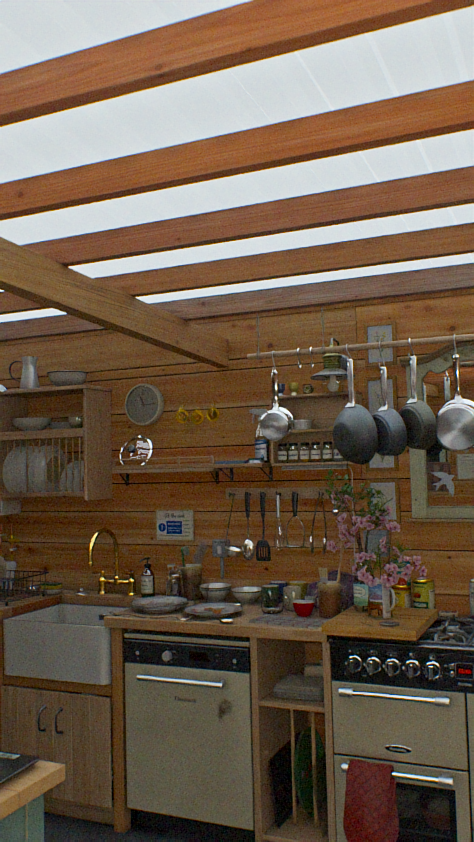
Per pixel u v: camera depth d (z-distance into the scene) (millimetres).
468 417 2919
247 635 3101
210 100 1763
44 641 3506
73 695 3437
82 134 1922
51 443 4307
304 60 1606
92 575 4129
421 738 2811
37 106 1598
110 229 2572
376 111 1759
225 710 3164
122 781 3337
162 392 4034
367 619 2998
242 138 1894
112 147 1993
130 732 3339
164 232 2487
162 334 3272
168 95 1798
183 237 2458
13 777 1722
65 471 3982
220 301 3386
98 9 1436
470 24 1488
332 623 2939
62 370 4302
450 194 2122
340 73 1655
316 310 3835
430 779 2736
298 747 3174
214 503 3882
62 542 4245
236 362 3869
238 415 3850
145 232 2516
